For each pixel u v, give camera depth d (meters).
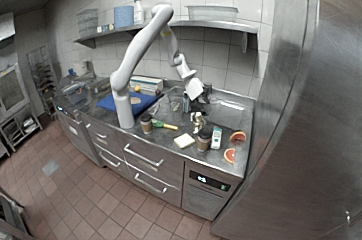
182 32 0.983
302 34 0.203
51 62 2.354
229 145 0.719
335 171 0.239
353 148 0.180
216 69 1.041
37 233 0.771
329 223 0.319
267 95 0.597
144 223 1.122
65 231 0.911
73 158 1.691
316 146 0.254
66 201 1.180
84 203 1.207
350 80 0.134
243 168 0.598
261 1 0.581
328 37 0.129
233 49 0.887
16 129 1.680
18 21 1.118
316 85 0.196
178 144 0.709
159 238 1.015
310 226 0.394
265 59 0.809
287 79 0.320
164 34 0.665
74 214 1.084
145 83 1.247
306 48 0.190
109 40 1.342
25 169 1.391
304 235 0.448
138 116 0.933
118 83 0.641
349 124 0.172
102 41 1.393
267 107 0.544
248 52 0.846
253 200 0.483
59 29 1.640
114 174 1.547
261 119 0.623
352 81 0.131
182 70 0.784
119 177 1.520
